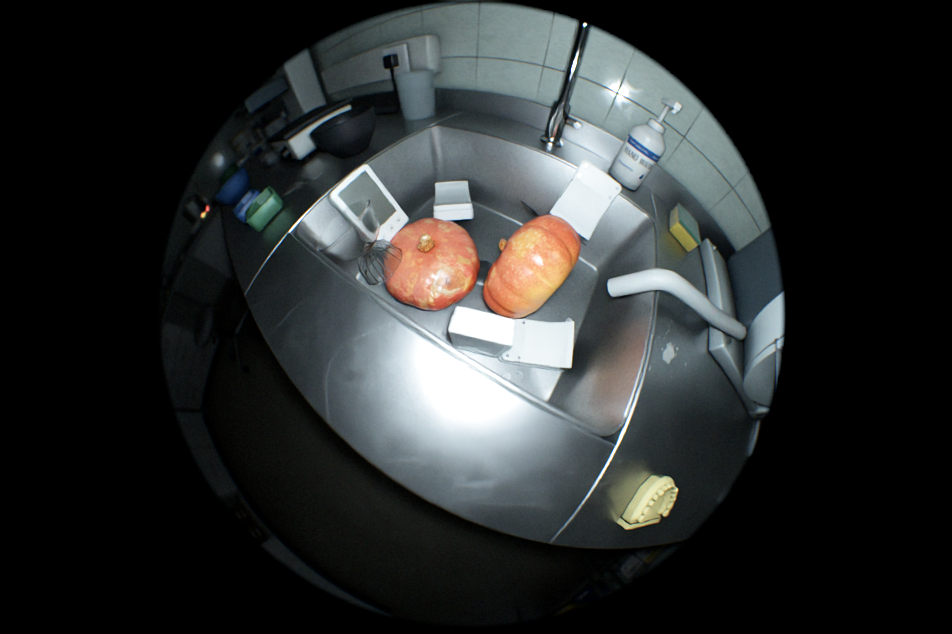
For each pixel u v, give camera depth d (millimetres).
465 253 303
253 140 467
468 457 125
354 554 535
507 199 394
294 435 816
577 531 95
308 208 205
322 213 227
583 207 253
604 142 239
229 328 999
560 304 376
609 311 276
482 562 596
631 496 103
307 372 139
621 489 108
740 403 115
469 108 311
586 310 373
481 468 122
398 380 142
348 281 169
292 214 204
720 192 126
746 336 108
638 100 123
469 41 143
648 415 131
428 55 173
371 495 749
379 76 235
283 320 153
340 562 467
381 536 640
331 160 251
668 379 142
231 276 861
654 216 224
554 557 583
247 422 772
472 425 133
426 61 188
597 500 107
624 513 95
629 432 127
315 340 148
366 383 140
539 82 196
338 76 222
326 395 134
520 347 312
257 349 971
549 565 553
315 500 671
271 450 742
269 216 194
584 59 108
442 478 118
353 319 156
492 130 276
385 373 143
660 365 147
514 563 585
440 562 588
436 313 364
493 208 441
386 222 289
